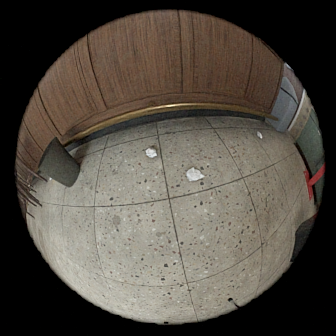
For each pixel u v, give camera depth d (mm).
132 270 220
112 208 371
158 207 374
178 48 242
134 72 338
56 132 381
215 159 480
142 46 202
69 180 394
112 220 342
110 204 381
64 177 350
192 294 137
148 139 583
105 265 211
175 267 236
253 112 461
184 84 452
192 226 326
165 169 465
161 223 339
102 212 358
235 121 685
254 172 421
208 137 569
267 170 417
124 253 265
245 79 368
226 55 238
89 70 202
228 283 137
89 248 245
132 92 445
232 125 647
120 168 483
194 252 267
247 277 118
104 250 258
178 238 304
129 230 323
